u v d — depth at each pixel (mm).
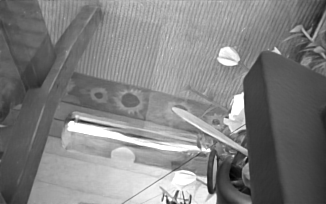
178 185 259
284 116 51
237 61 260
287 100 54
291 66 64
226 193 65
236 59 259
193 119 77
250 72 63
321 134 51
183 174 259
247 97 59
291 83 59
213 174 92
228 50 260
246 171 68
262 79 57
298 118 52
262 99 54
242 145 79
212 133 72
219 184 66
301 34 233
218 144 250
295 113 52
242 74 258
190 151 260
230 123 214
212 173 91
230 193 64
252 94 58
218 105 245
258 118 52
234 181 70
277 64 62
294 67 64
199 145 257
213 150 94
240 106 230
